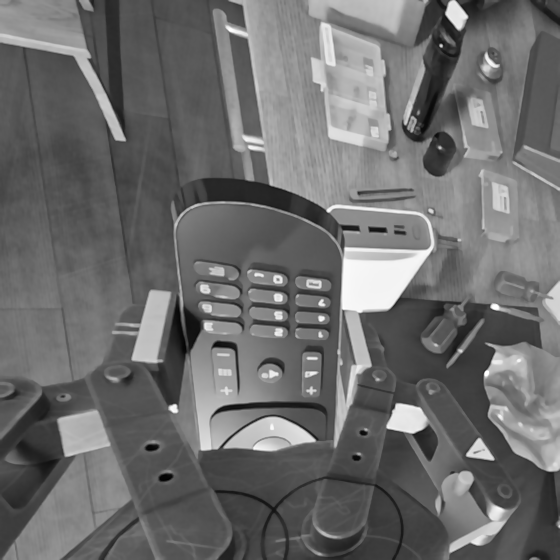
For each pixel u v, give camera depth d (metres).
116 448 0.082
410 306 0.418
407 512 0.104
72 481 0.901
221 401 0.145
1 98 0.887
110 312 0.953
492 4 0.501
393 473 0.397
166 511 0.076
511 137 0.505
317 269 0.137
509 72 0.511
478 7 0.493
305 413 0.161
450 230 0.452
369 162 0.410
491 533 0.126
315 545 0.089
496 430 0.460
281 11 0.377
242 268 0.126
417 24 0.417
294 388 0.155
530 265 0.506
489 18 0.501
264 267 0.129
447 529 0.112
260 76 0.364
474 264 0.464
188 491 0.081
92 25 0.974
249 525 0.087
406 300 0.416
